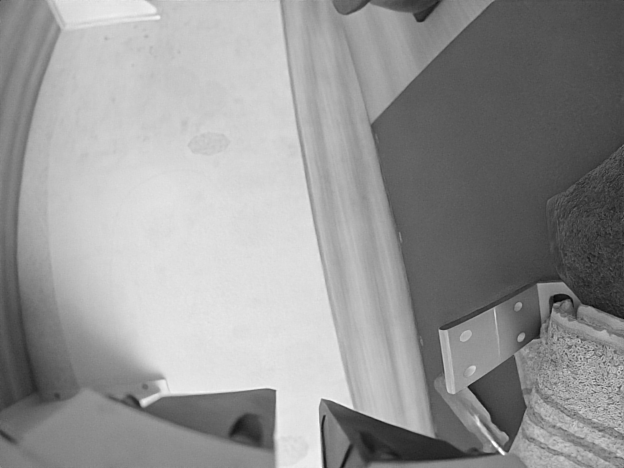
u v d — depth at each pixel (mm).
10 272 172
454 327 140
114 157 264
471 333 145
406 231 343
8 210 177
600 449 93
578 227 133
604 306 117
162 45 309
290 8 392
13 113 172
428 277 315
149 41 300
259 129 351
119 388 217
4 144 164
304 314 329
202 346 273
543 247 182
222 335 285
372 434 69
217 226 307
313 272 344
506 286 218
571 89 139
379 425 79
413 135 303
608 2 95
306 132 356
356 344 327
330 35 412
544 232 180
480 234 240
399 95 312
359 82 411
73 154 239
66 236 225
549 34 140
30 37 169
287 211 346
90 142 251
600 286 119
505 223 213
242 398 77
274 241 332
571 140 149
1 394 116
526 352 193
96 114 258
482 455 55
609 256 113
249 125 346
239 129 339
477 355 145
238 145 335
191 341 269
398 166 338
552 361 125
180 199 294
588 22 112
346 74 405
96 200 248
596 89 123
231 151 330
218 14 355
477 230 242
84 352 211
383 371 333
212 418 53
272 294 318
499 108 197
